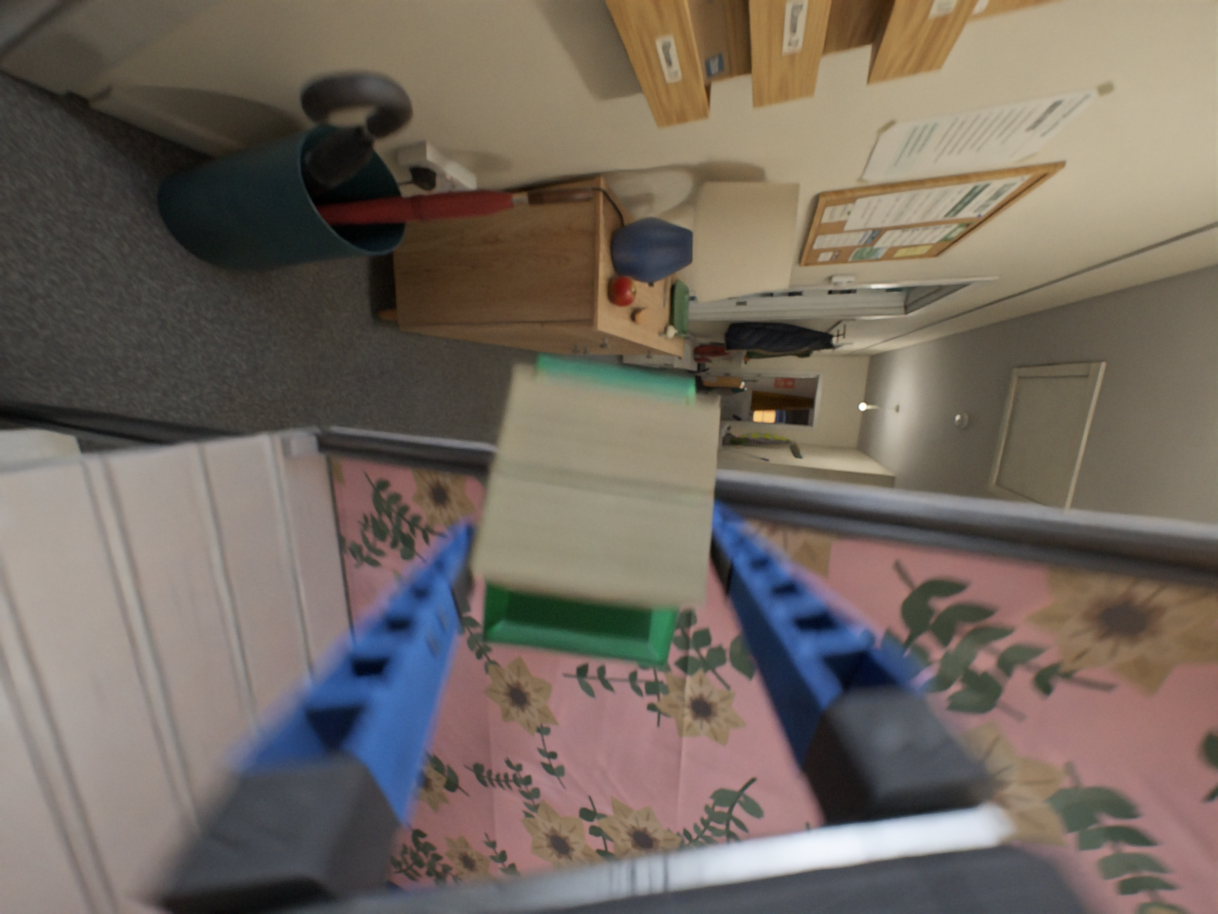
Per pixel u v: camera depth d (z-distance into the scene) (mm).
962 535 179
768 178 871
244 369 917
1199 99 595
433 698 80
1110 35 495
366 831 55
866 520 193
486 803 375
